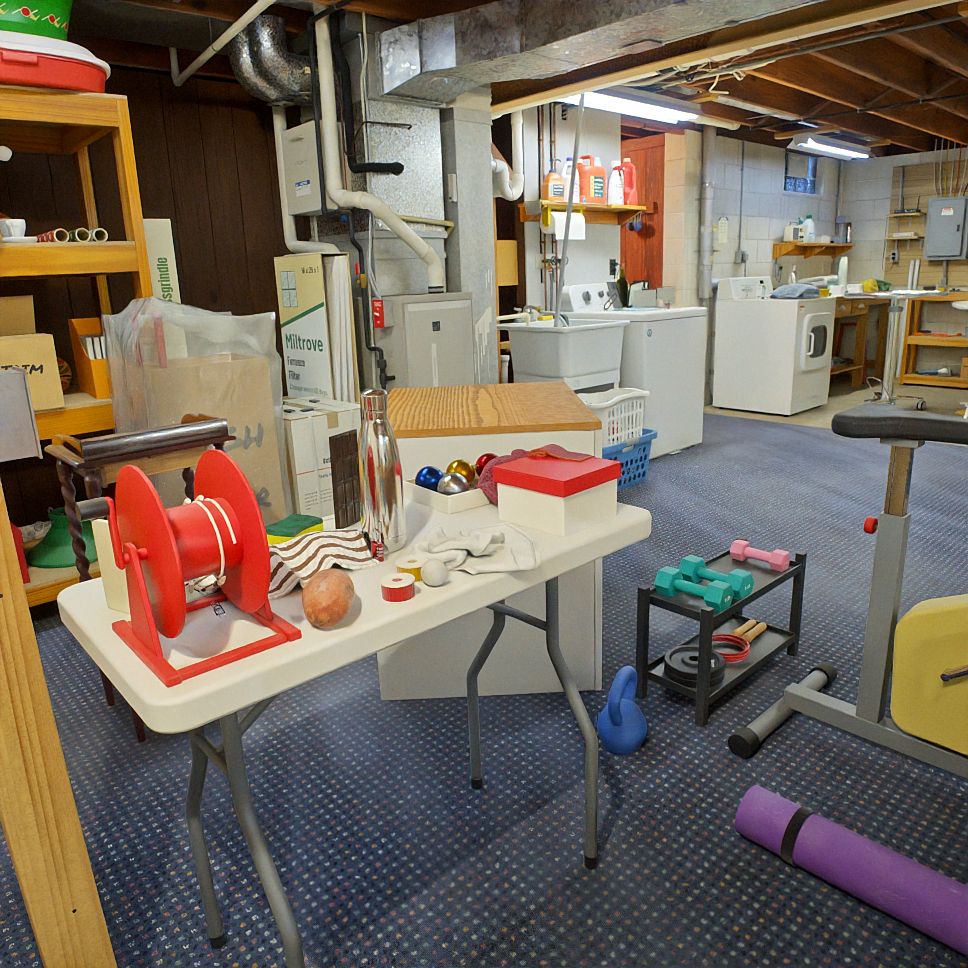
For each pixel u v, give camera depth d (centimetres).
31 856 99.8
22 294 338.4
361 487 116.3
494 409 215.1
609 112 503.5
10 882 148.3
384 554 115.7
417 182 330.1
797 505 370.4
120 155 246.5
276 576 106.1
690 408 486.8
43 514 361.1
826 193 737.2
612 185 484.4
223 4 290.7
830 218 752.2
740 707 202.0
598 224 515.7
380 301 317.3
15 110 221.6
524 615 147.9
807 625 246.5
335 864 152.2
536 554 115.9
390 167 312.3
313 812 167.7
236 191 397.4
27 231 335.2
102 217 355.4
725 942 130.3
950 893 125.1
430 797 171.6
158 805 171.0
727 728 193.0
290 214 339.1
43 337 236.8
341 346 318.4
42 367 238.2
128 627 93.2
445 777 178.4
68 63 224.8
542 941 132.4
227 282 403.3
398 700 212.1
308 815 166.8
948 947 126.2
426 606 100.6
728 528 341.6
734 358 608.8
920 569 287.2
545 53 282.1
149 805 171.1
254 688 84.7
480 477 150.1
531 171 465.1
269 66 294.5
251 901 143.1
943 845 149.5
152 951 132.1
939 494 379.0
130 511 87.8
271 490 266.9
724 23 251.2
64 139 277.3
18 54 213.1
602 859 151.1
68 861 103.4
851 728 181.3
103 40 333.3
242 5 295.7
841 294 654.7
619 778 175.6
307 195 325.2
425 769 181.6
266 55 291.8
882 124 617.6
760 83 480.6
